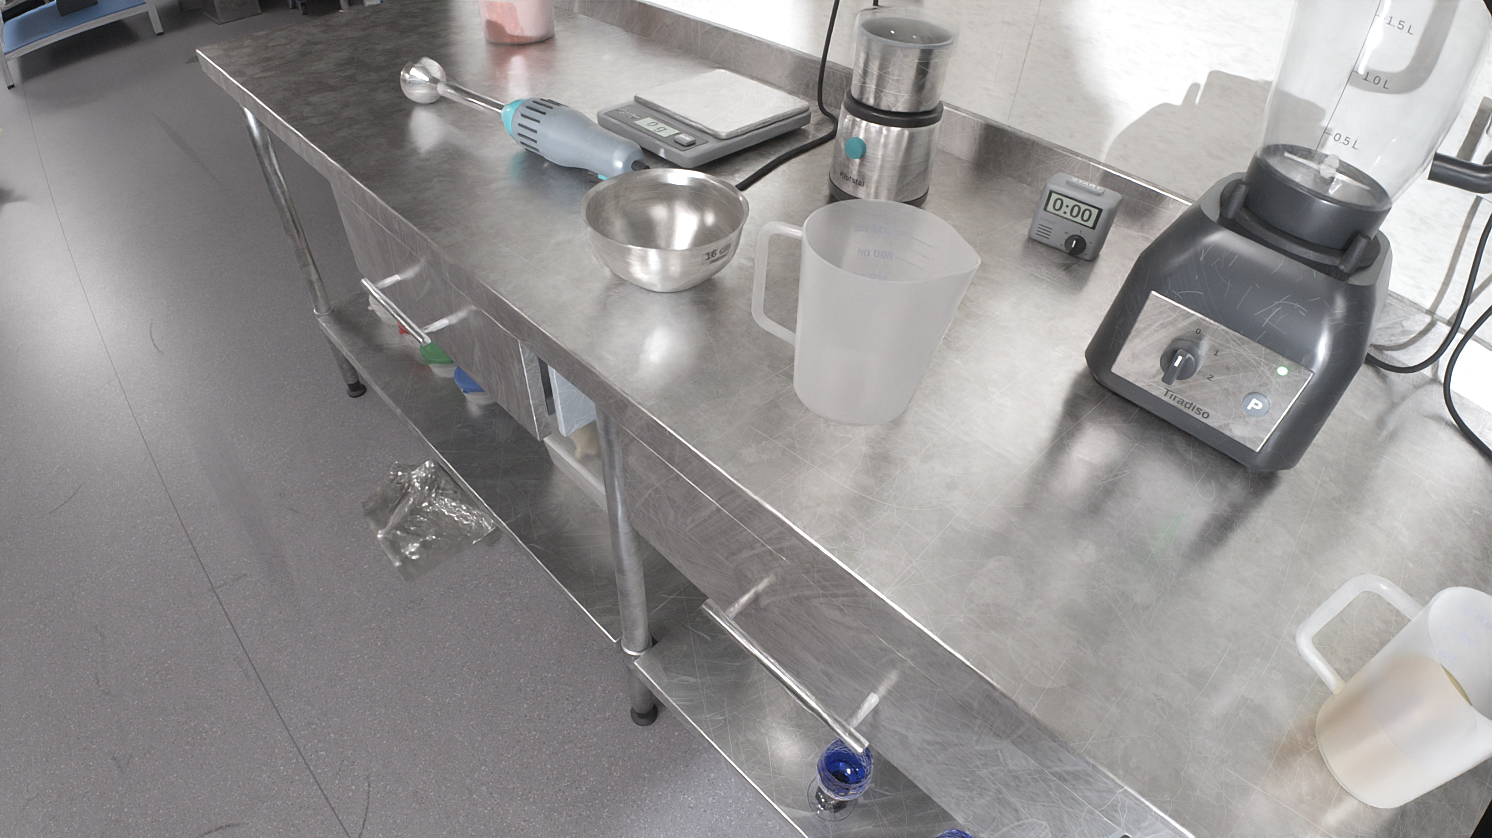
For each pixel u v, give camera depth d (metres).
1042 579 0.486
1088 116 0.839
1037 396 0.623
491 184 0.858
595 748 1.251
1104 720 0.414
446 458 1.369
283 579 1.456
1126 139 0.820
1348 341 0.475
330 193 2.652
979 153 0.950
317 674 1.313
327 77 1.119
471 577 1.490
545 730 1.269
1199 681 0.432
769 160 0.936
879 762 0.996
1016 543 0.507
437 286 0.828
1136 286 0.566
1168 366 0.541
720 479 0.552
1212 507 0.538
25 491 1.565
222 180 2.723
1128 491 0.547
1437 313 0.659
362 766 1.197
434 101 1.045
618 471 0.805
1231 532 0.521
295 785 1.161
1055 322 0.704
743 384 0.617
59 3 3.946
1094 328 0.700
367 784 1.176
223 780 1.153
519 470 1.356
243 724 1.229
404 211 0.805
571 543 1.242
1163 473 0.562
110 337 1.997
